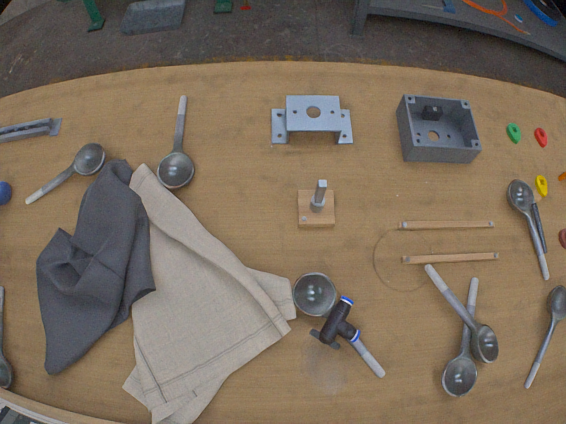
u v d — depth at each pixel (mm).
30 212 418
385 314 387
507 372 363
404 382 364
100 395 353
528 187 416
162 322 362
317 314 367
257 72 482
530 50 1587
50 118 449
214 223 416
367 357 363
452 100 429
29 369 355
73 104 469
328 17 1565
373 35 1534
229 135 451
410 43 1527
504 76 1497
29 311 378
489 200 429
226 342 367
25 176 434
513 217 423
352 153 445
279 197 427
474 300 381
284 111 459
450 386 349
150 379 340
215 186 430
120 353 369
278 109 460
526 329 378
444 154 422
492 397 354
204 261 391
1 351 343
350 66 488
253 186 431
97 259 355
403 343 377
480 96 481
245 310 373
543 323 380
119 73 485
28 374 353
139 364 346
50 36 1574
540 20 1461
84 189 428
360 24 1457
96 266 350
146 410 351
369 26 1553
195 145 447
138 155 442
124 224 372
